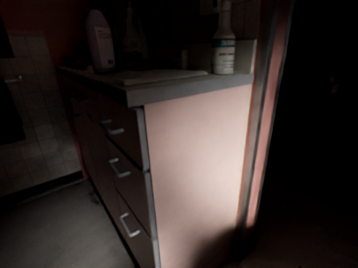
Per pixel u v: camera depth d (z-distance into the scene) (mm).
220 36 560
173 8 849
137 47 962
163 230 579
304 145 2067
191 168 575
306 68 2923
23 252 1009
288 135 2272
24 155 1277
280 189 1424
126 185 639
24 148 1266
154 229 555
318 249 991
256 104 651
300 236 1063
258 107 648
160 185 514
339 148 1987
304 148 2004
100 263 948
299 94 2033
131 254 987
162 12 917
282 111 2223
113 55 741
